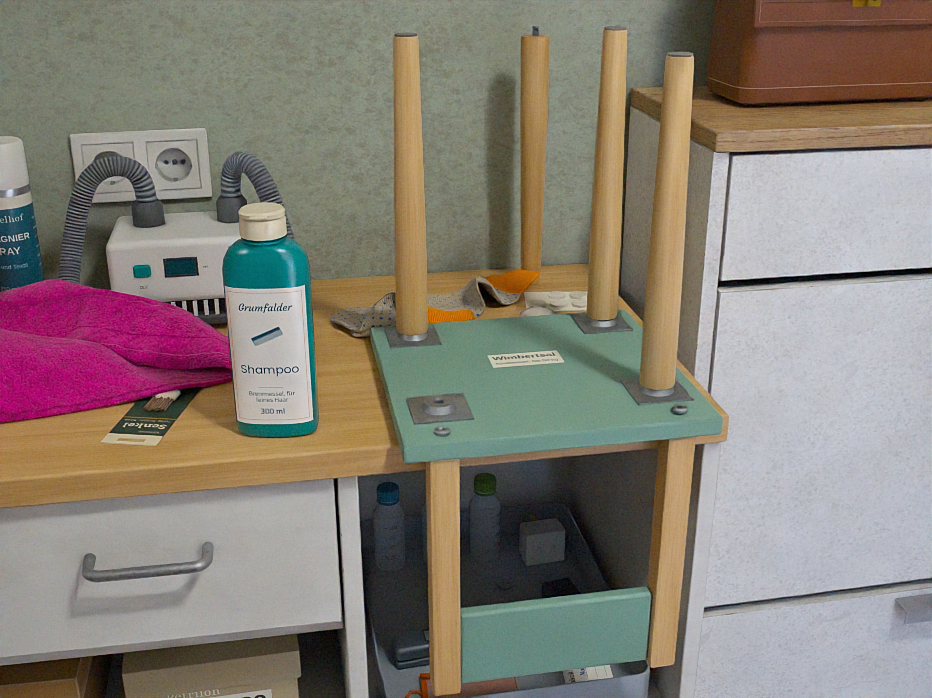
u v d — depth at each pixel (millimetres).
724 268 1128
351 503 953
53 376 987
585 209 1358
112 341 1066
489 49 1258
